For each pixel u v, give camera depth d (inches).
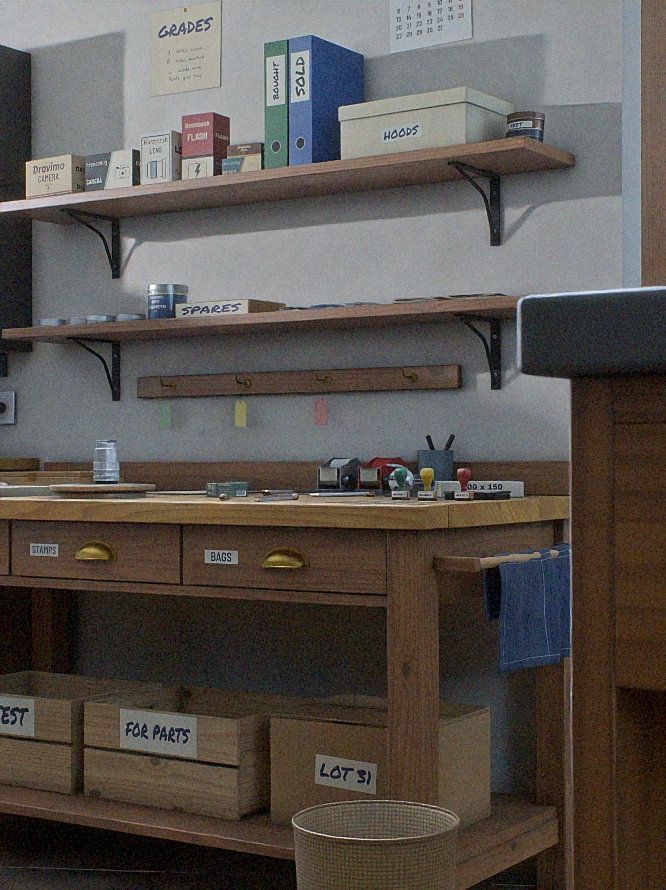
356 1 134.73
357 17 134.67
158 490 145.50
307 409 137.38
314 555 105.70
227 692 130.89
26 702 127.81
